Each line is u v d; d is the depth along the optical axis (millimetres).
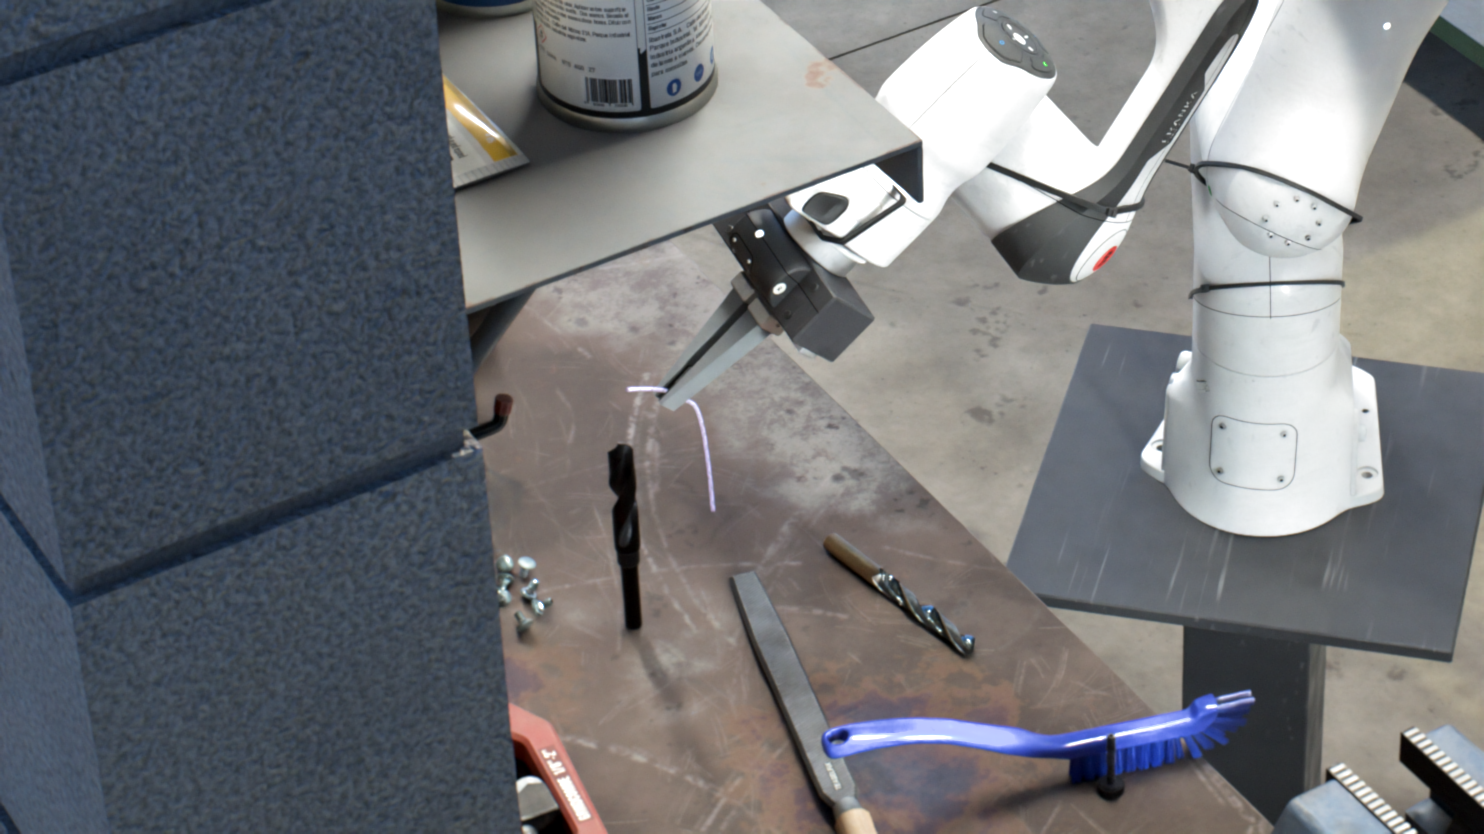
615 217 1498
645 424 2837
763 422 2839
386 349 1304
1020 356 4355
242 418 1282
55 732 1353
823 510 2755
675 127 1550
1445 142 4714
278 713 1349
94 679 1296
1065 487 3031
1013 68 2600
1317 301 2899
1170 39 2636
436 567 1360
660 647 2633
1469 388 3137
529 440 2821
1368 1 2751
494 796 1426
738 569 2701
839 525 2741
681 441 2820
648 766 2536
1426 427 3095
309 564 1326
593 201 1507
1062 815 2498
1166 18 2634
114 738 1312
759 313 2648
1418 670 3918
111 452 1258
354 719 1370
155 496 1276
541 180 1519
